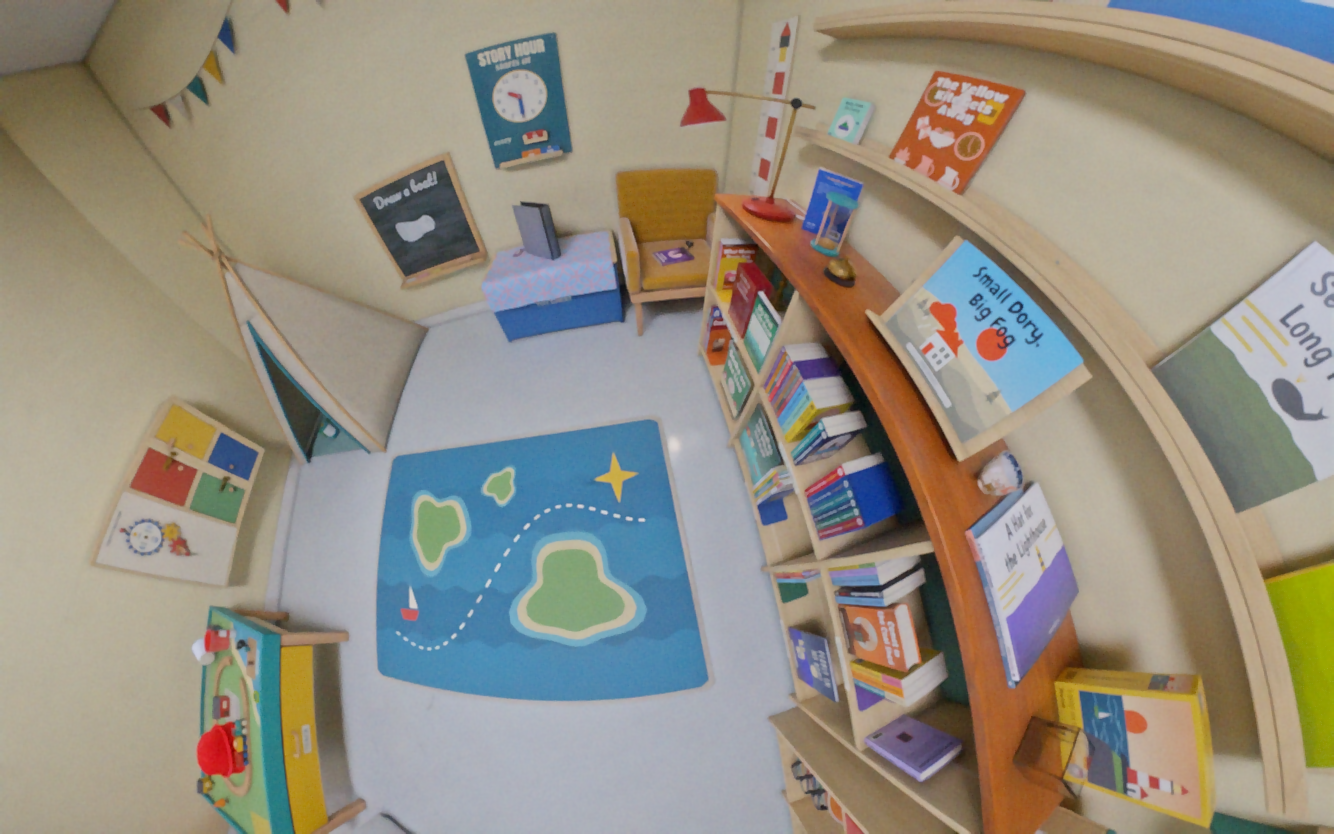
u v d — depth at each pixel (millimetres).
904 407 377
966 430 314
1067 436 206
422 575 975
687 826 435
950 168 280
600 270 1387
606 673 822
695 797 516
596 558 1069
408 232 1220
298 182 644
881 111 379
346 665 657
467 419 1422
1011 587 186
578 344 1682
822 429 611
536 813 444
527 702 732
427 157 921
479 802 432
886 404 381
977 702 135
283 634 433
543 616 935
